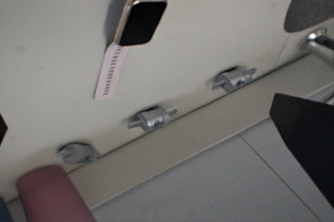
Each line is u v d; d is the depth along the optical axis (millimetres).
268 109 435
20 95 226
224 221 379
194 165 420
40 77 219
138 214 396
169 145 425
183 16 237
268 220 374
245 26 300
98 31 206
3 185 355
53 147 330
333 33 448
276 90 449
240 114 436
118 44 201
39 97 239
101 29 206
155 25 200
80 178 417
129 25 188
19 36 178
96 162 426
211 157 423
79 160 331
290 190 388
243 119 431
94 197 401
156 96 343
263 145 422
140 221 391
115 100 305
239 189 396
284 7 304
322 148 71
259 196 389
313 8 335
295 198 383
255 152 419
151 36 209
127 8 175
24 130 272
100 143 386
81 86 254
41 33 184
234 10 265
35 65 206
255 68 380
